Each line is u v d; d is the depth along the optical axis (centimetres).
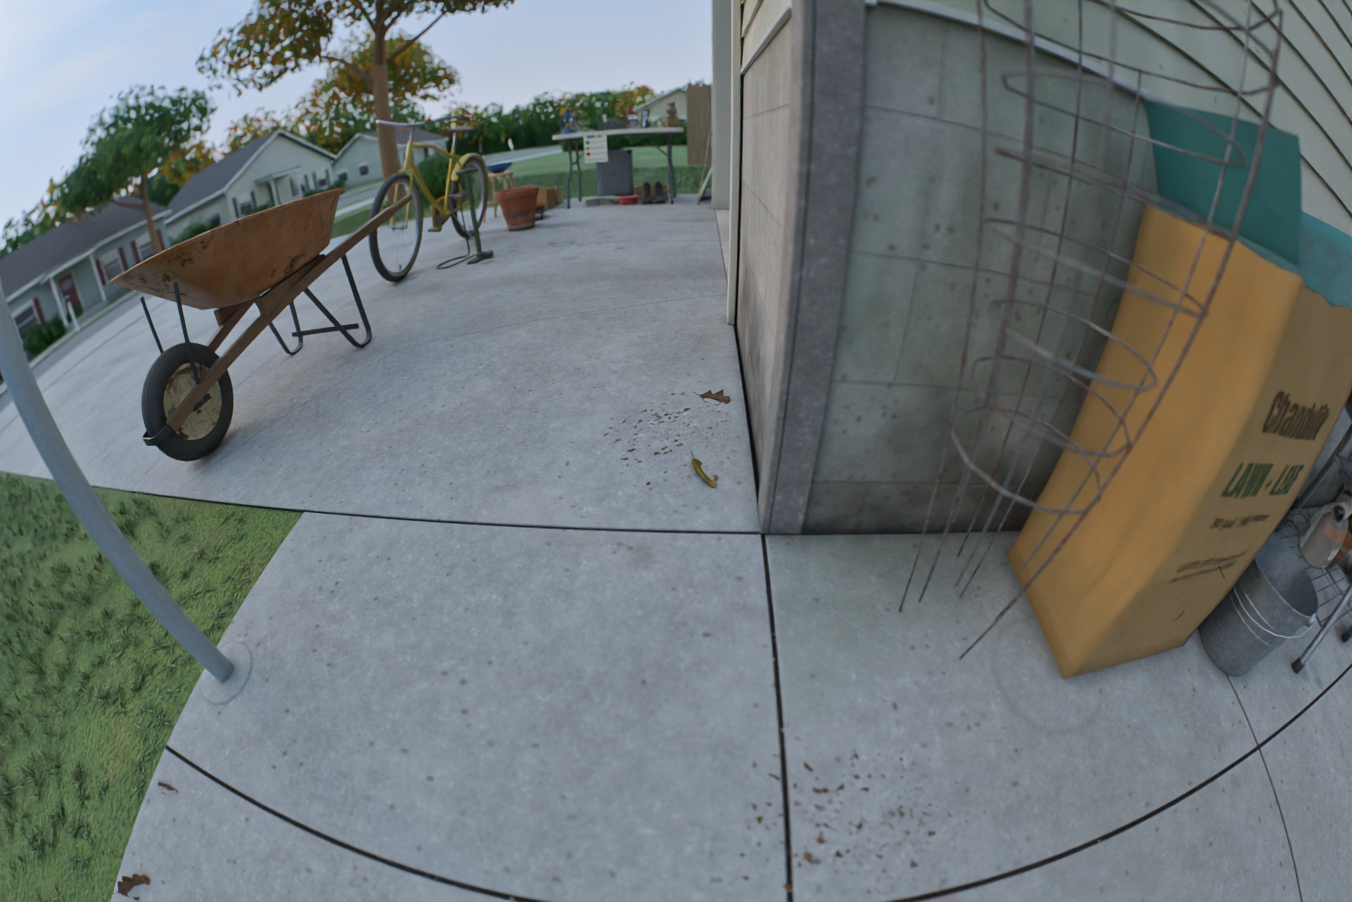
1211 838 29.9
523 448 116.6
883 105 48.1
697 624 77.4
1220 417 34.3
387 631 74.4
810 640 74.0
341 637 72.4
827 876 45.3
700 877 46.5
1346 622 42.3
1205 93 31.2
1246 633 46.6
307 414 135.7
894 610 77.4
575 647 74.0
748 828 51.4
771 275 88.1
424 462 113.0
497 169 377.5
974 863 42.8
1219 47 24.2
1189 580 47.8
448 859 46.2
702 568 86.8
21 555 69.9
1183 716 49.0
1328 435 28.0
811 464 82.1
